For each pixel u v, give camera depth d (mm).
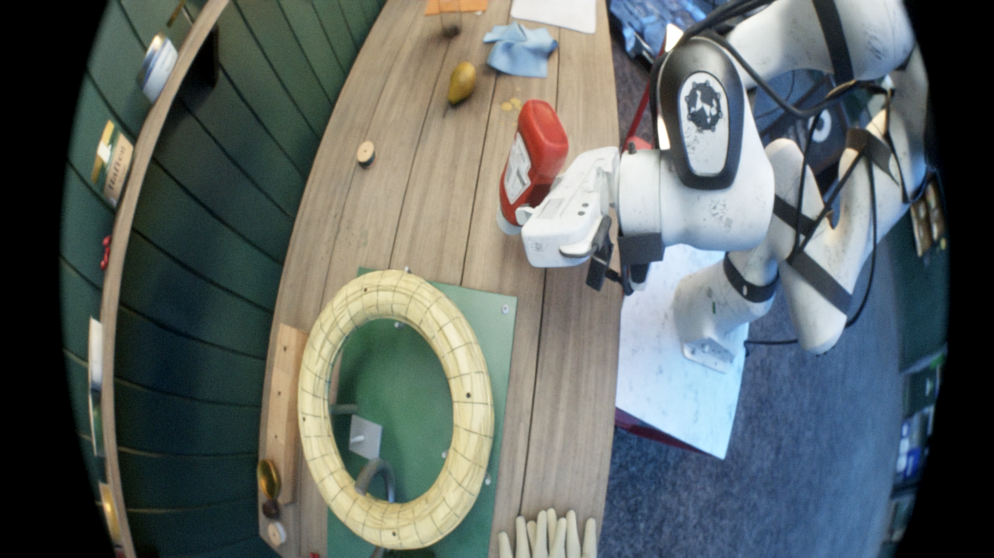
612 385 470
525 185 373
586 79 640
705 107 185
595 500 421
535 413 464
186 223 277
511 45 656
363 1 710
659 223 266
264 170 484
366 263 539
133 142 115
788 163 236
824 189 992
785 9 135
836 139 761
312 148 648
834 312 180
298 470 434
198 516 228
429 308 346
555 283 518
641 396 529
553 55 663
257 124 434
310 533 400
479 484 305
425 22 723
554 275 522
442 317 344
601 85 635
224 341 392
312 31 534
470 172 580
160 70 115
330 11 577
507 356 482
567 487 430
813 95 941
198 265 316
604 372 476
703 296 470
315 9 519
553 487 431
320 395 334
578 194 334
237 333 434
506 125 607
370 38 725
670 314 567
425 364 481
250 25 331
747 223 205
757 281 333
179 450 223
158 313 211
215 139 323
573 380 475
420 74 662
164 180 208
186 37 168
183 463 226
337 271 537
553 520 403
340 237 556
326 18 571
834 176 863
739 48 211
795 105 1136
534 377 480
